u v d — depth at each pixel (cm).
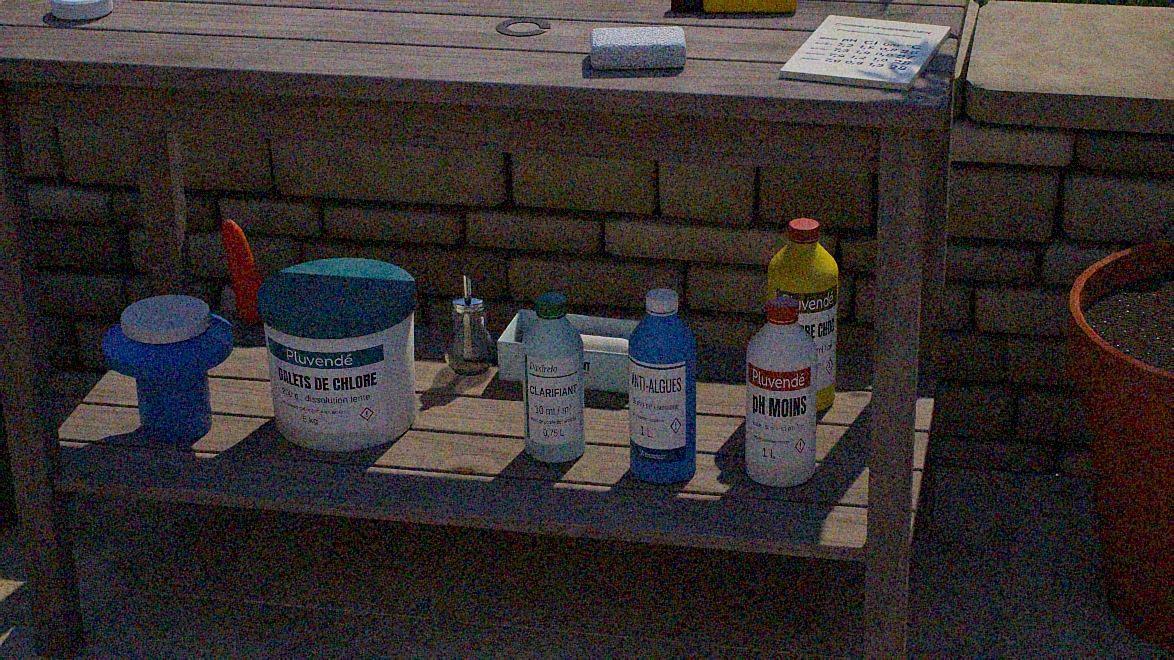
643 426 311.3
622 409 334.0
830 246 363.0
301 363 319.2
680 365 307.3
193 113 292.9
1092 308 330.3
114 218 386.0
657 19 298.6
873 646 303.0
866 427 328.5
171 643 332.9
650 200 365.9
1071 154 350.0
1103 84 346.2
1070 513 359.9
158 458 323.9
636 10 302.0
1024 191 352.7
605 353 336.4
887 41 286.7
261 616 338.7
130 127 295.4
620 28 285.7
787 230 364.2
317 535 358.5
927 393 336.6
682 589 342.9
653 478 313.9
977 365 365.3
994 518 359.0
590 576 346.5
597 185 366.0
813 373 308.1
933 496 351.7
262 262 383.2
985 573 345.1
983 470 372.2
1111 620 333.4
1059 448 373.3
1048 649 327.3
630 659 327.1
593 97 277.4
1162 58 355.5
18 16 304.7
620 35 283.4
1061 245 356.4
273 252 382.0
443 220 373.2
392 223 375.1
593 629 334.0
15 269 305.0
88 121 296.3
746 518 306.4
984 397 368.0
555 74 281.3
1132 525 320.2
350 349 317.6
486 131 286.1
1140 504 316.9
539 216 371.0
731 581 344.6
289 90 284.8
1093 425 322.0
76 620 330.5
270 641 332.9
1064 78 348.5
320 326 315.3
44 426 315.5
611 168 364.3
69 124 297.0
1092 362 312.7
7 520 361.6
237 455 325.0
